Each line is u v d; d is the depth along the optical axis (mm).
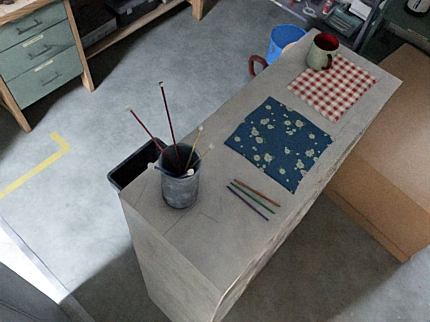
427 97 2482
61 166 2562
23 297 1224
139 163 2114
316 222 2517
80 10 2904
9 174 2498
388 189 2150
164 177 900
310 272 2335
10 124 2701
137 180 1057
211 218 1017
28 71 2355
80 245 2293
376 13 3437
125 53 3176
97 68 3058
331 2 3410
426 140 2299
